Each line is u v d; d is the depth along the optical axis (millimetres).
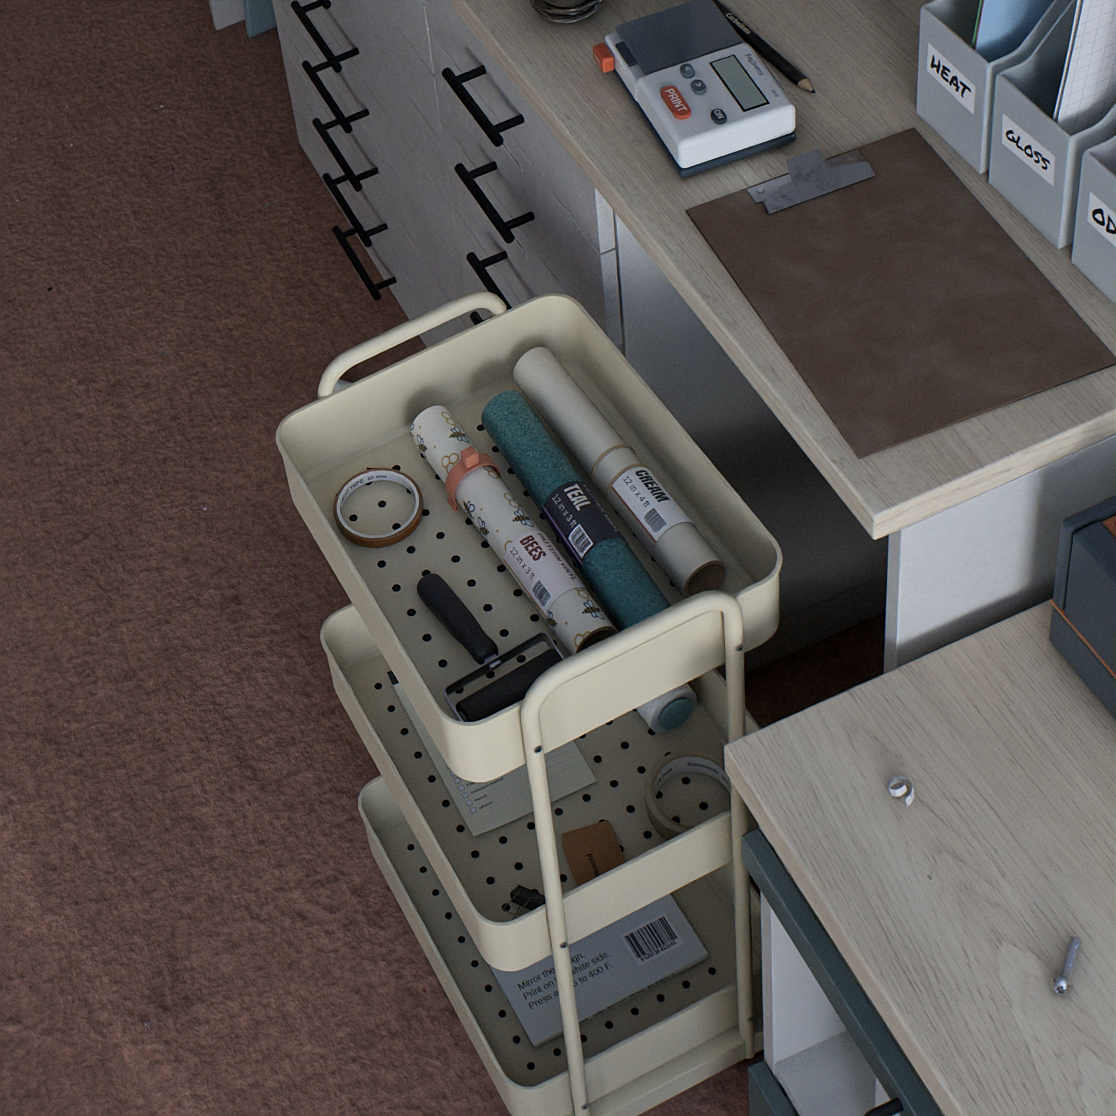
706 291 1831
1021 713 1653
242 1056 2408
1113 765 1604
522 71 2104
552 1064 2209
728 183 1920
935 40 1850
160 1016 2468
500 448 2013
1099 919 1522
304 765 2667
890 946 1545
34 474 3144
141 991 2496
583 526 1895
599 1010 2228
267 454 3061
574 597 1845
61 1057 2460
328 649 2189
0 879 2653
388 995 2419
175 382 3212
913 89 1951
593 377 2078
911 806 1619
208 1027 2443
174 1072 2414
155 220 3494
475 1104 2304
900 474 1644
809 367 1739
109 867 2628
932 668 1700
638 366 2230
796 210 1871
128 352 3283
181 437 3126
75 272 3448
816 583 2548
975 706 1667
